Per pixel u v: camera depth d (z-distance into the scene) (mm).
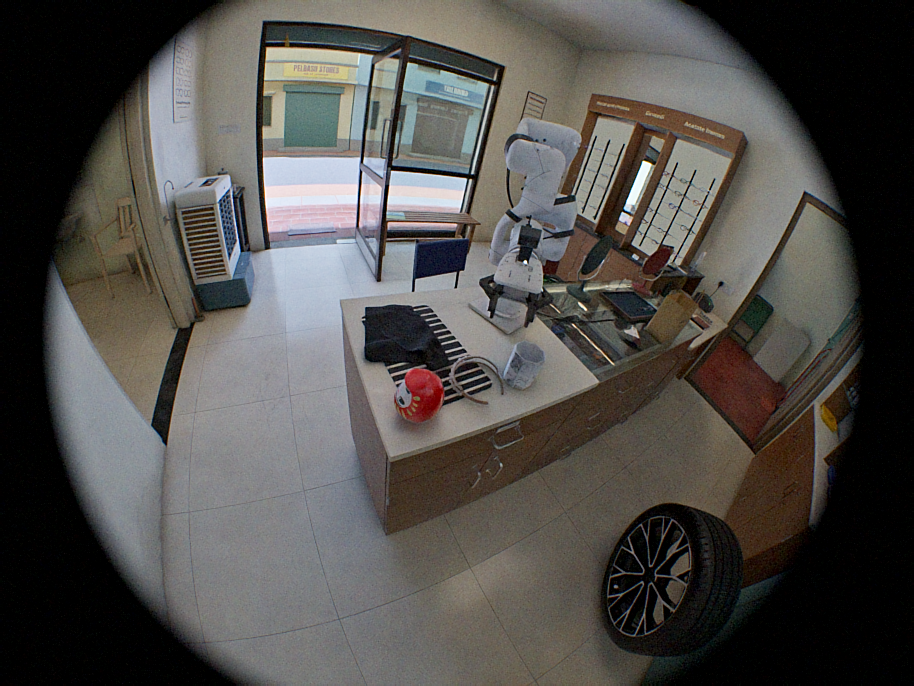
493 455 857
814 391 1357
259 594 770
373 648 733
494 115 2921
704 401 2309
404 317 860
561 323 1448
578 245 3160
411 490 758
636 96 2280
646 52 1946
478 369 760
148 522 713
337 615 804
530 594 996
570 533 1249
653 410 2078
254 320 1959
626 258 2647
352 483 1269
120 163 1418
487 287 568
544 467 1543
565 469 1551
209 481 1049
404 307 903
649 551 903
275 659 589
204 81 1458
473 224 3381
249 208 2447
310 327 2039
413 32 1964
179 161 1381
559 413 883
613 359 1300
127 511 608
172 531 804
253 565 852
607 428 1671
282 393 1556
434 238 3492
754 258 1746
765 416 2326
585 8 1576
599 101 2477
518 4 1875
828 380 1238
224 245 1672
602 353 1288
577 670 713
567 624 888
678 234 2329
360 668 657
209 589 699
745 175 1623
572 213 749
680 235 2312
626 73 2259
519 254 583
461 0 1840
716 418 2143
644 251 2705
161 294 1482
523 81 2713
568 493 1431
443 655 756
